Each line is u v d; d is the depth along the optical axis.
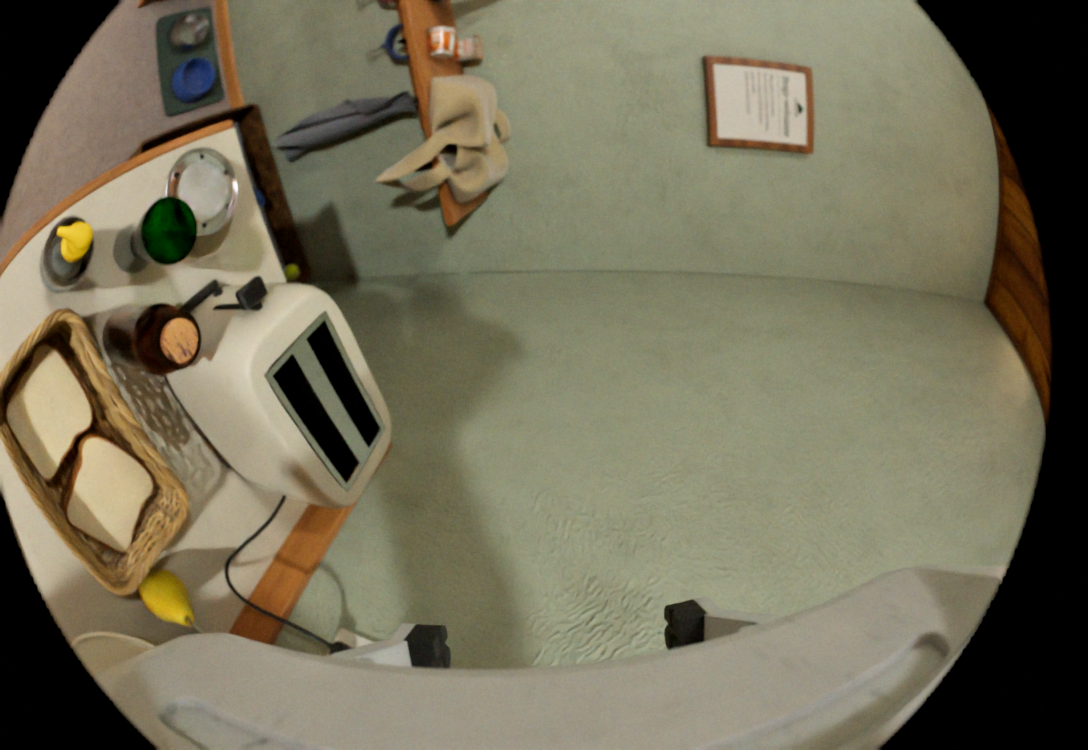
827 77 0.661
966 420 0.479
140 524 0.307
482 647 0.423
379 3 0.844
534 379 0.833
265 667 0.064
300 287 0.391
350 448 0.454
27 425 0.166
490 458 0.681
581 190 1.065
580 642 0.413
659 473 0.598
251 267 0.498
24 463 0.151
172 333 0.254
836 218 0.868
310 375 0.392
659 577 0.464
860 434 0.556
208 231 0.389
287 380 0.403
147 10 0.538
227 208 0.418
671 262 1.110
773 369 0.735
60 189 0.540
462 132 0.842
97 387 0.266
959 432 0.468
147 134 0.818
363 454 0.477
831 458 0.539
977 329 0.662
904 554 0.361
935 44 0.362
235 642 0.072
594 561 0.501
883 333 0.752
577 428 0.706
